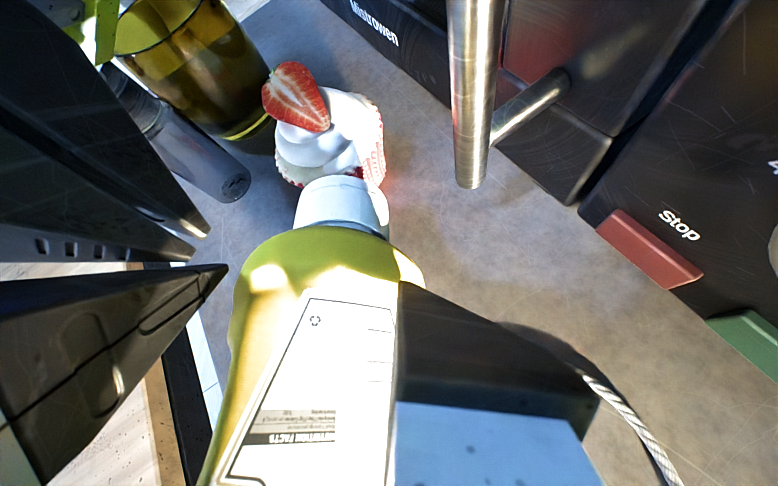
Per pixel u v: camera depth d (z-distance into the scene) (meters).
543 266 0.147
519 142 0.138
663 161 0.085
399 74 0.223
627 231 0.109
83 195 0.065
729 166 0.072
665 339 0.123
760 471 0.103
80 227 0.063
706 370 0.117
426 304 0.069
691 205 0.086
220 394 1.147
